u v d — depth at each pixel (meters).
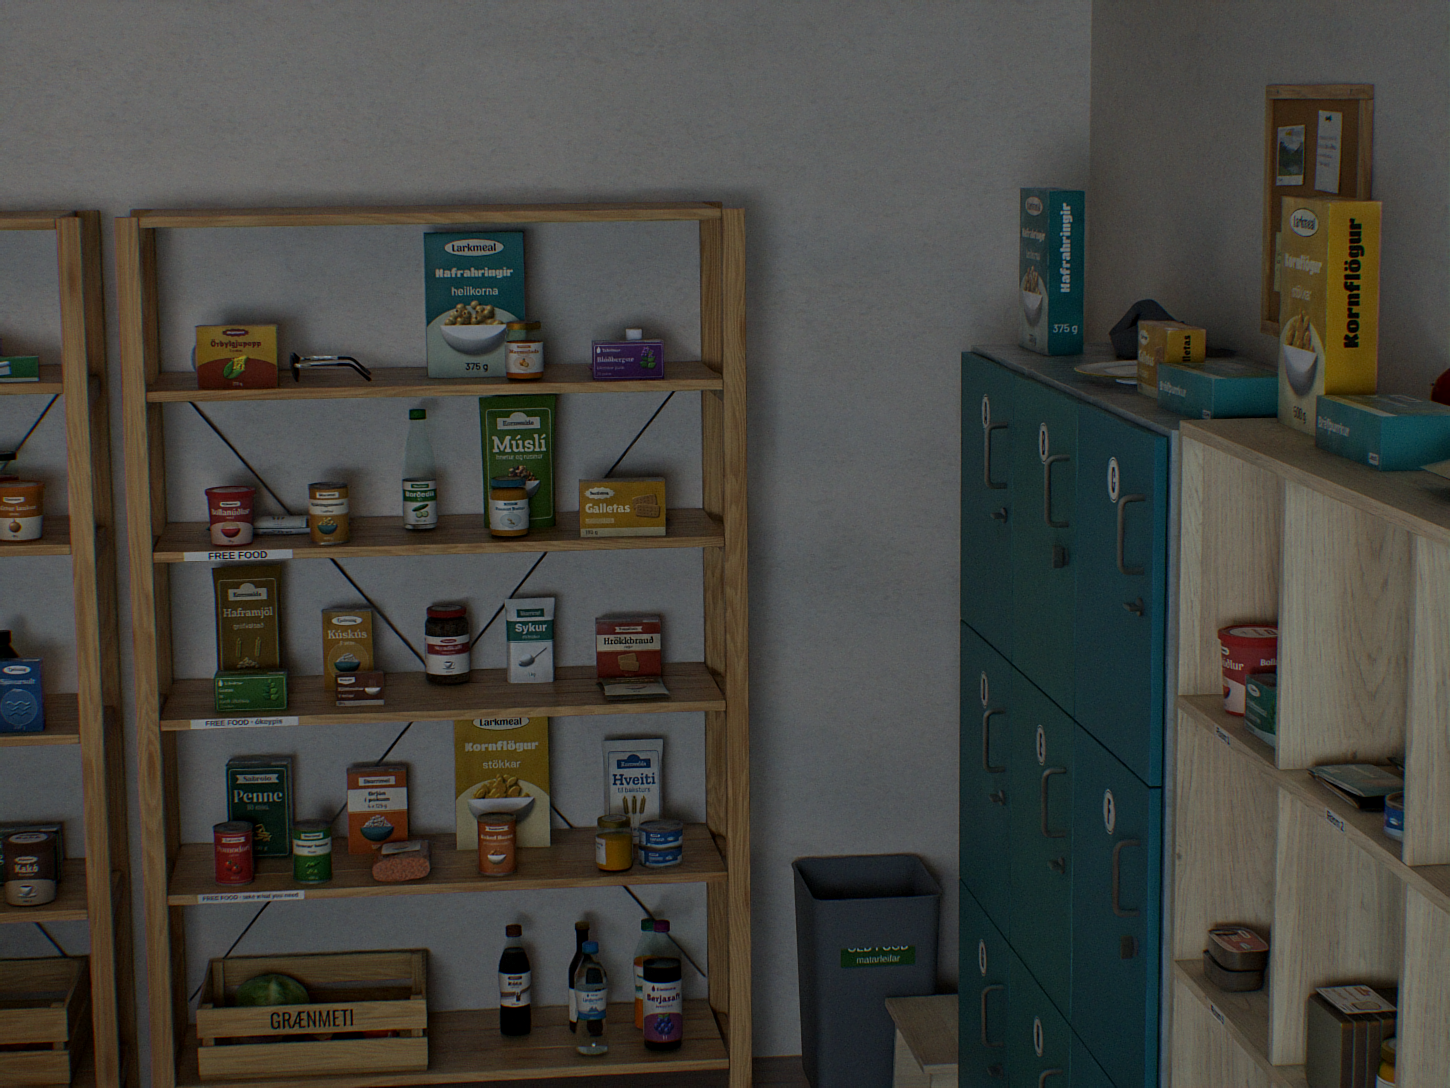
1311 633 3.274
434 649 5.546
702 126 5.611
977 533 4.845
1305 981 3.342
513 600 5.577
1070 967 4.266
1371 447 3.185
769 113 5.624
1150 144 5.270
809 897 5.559
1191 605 3.687
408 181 5.556
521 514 5.340
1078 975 4.218
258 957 5.768
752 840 5.860
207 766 5.692
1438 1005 2.915
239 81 5.484
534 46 5.545
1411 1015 2.913
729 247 5.261
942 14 5.635
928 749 5.877
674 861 5.494
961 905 5.075
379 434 5.628
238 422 5.589
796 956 5.913
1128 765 3.896
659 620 5.604
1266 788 3.741
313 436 5.612
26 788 5.653
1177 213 5.105
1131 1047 3.924
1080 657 4.149
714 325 5.631
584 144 5.587
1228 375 3.783
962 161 5.688
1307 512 3.249
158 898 5.322
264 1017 5.412
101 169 5.478
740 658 5.390
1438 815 2.882
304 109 5.508
